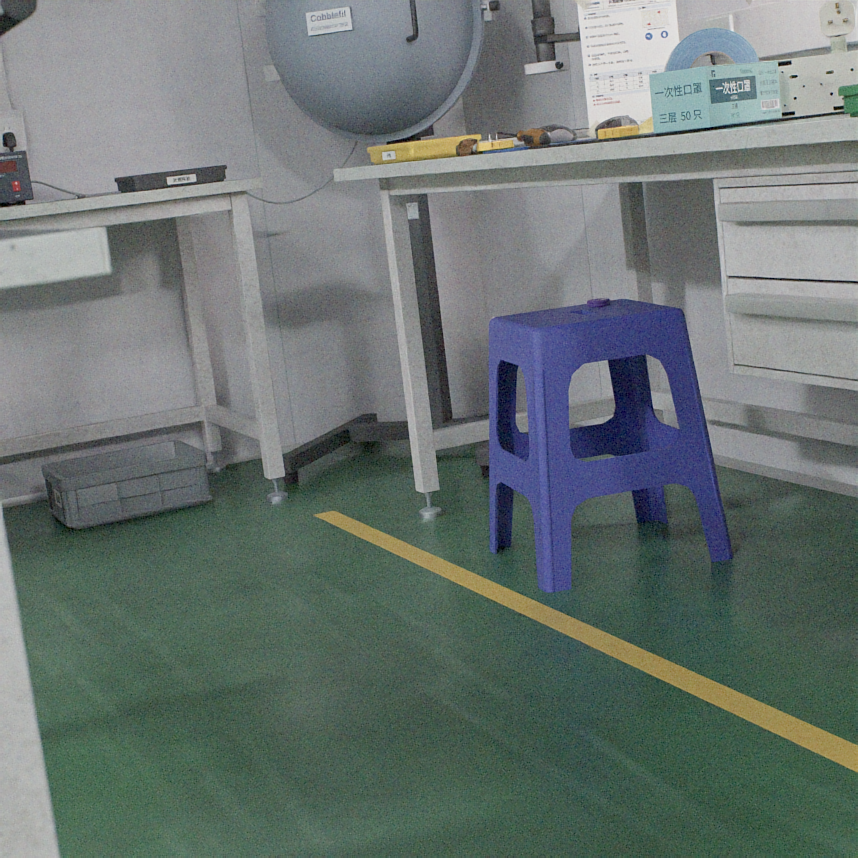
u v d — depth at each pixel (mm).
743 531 2962
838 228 1970
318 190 4000
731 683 2182
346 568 3032
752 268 2149
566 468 2706
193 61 4101
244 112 4172
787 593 2555
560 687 2246
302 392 4330
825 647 2282
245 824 1903
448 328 4489
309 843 1829
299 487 3838
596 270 3917
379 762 2048
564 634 2480
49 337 4030
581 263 3979
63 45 3961
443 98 3796
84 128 4006
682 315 2742
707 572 2724
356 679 2383
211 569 3146
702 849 1699
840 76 2382
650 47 3101
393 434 4146
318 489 3789
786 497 3181
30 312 4003
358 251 4350
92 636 2775
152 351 4144
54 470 3854
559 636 2473
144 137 4071
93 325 4073
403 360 3320
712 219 3425
